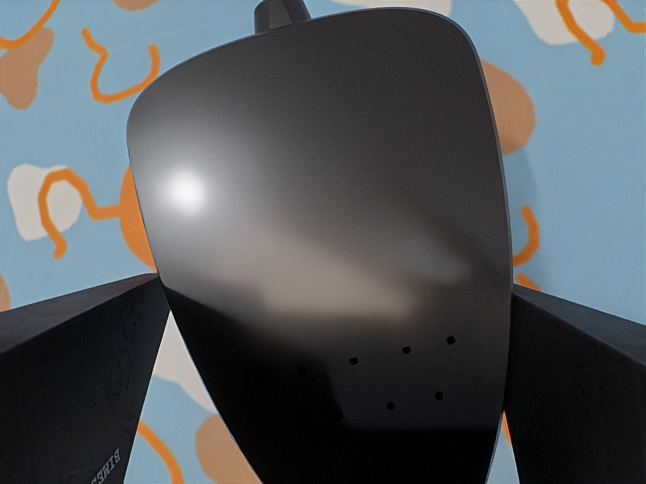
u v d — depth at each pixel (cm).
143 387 10.3
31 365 6.0
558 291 18.9
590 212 18.9
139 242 21.4
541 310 8.7
